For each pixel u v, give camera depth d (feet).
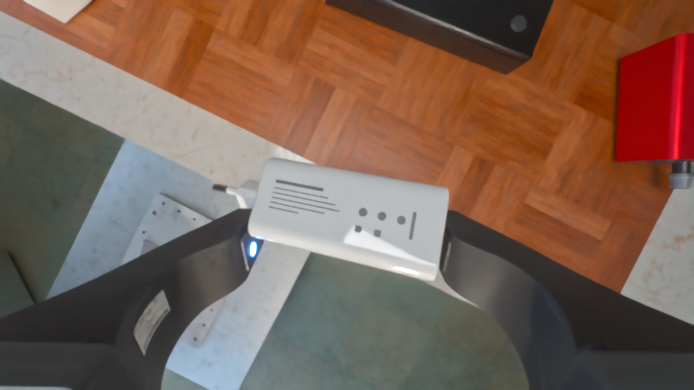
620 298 0.193
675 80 0.667
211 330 1.685
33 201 3.205
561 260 0.831
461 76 0.815
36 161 3.193
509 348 3.276
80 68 0.817
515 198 0.825
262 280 1.678
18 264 3.224
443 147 0.820
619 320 0.175
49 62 0.816
